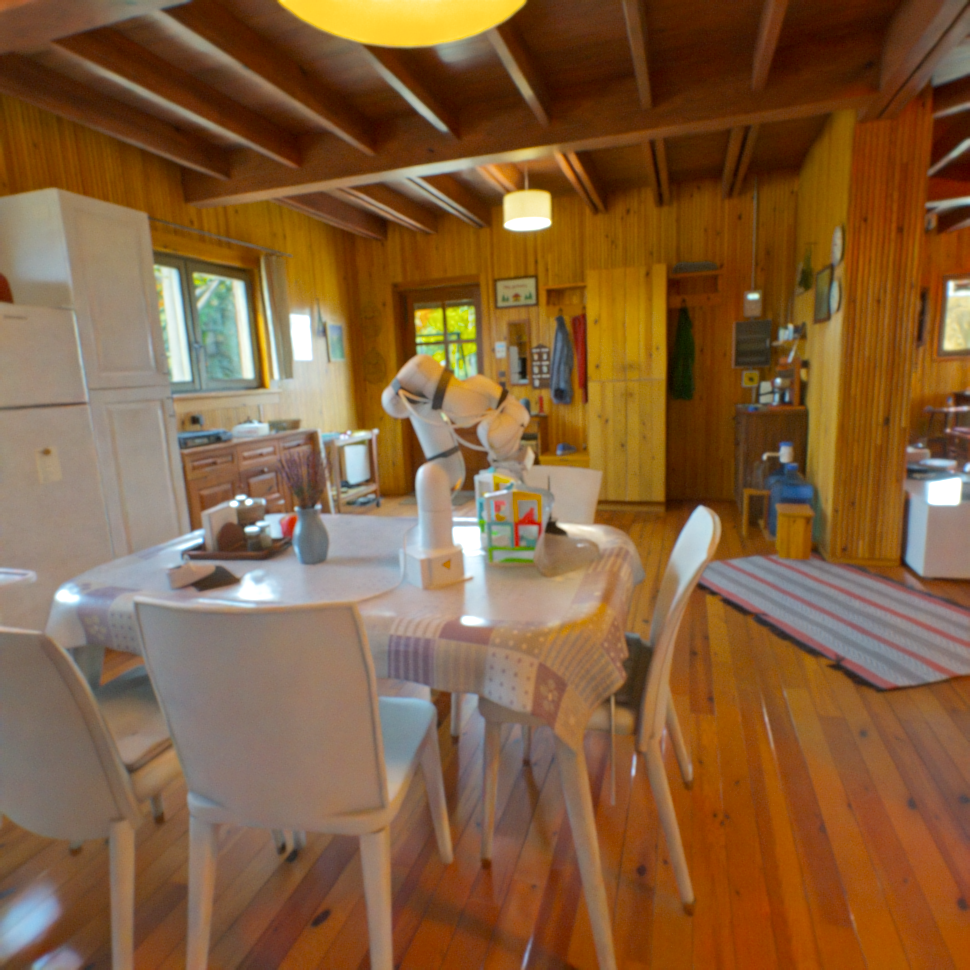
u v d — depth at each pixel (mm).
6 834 1763
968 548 3278
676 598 1287
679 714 2205
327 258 5797
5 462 2496
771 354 5199
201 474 3744
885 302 3401
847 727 2082
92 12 1992
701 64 3094
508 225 4228
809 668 2486
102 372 2940
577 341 5583
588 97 3278
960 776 1818
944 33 2422
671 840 1395
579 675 1192
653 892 1469
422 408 1489
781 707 2219
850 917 1380
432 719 1442
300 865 1601
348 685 1051
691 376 5273
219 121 3172
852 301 3445
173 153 3556
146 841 1710
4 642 1028
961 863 1511
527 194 3979
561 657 1162
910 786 1786
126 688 1543
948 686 2305
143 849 1681
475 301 6065
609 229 5404
